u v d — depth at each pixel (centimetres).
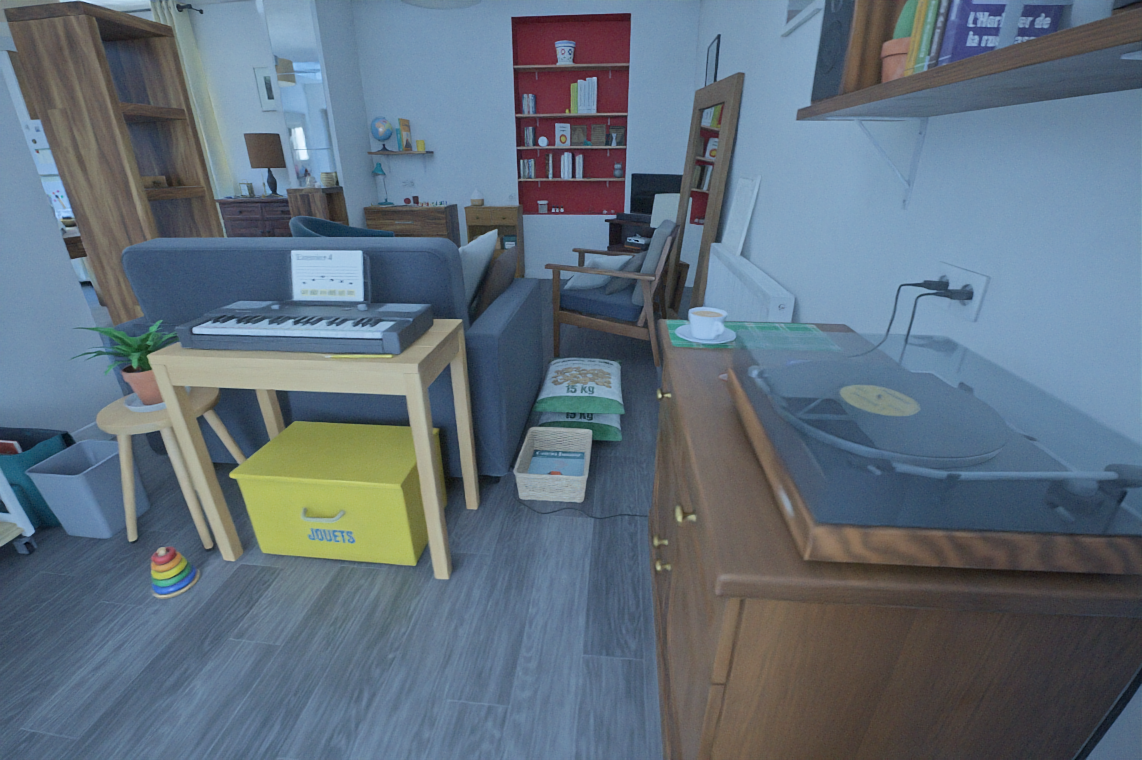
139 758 96.7
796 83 175.5
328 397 170.1
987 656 53.8
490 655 119.7
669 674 98.2
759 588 50.1
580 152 484.7
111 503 155.7
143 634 123.7
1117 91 58.9
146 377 139.7
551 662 118.0
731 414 82.5
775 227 196.1
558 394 205.3
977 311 82.8
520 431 199.4
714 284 260.9
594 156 484.9
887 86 72.4
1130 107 57.3
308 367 117.9
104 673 113.5
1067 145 66.2
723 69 306.1
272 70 401.8
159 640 122.2
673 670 93.5
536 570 145.3
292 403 172.6
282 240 159.4
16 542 145.0
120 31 186.2
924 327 98.3
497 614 130.9
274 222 474.5
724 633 56.3
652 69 430.2
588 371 220.8
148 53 199.3
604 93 461.9
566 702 108.9
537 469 188.9
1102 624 50.5
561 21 438.9
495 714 106.5
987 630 52.2
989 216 81.1
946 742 60.3
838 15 94.7
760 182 218.8
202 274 157.4
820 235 151.6
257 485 138.8
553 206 500.1
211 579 141.2
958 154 89.0
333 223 406.4
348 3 426.1
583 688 111.9
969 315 84.2
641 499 176.0
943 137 93.4
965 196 87.0
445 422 169.6
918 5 75.0
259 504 141.7
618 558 149.6
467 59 440.5
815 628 54.3
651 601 134.6
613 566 146.6
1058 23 64.5
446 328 139.3
